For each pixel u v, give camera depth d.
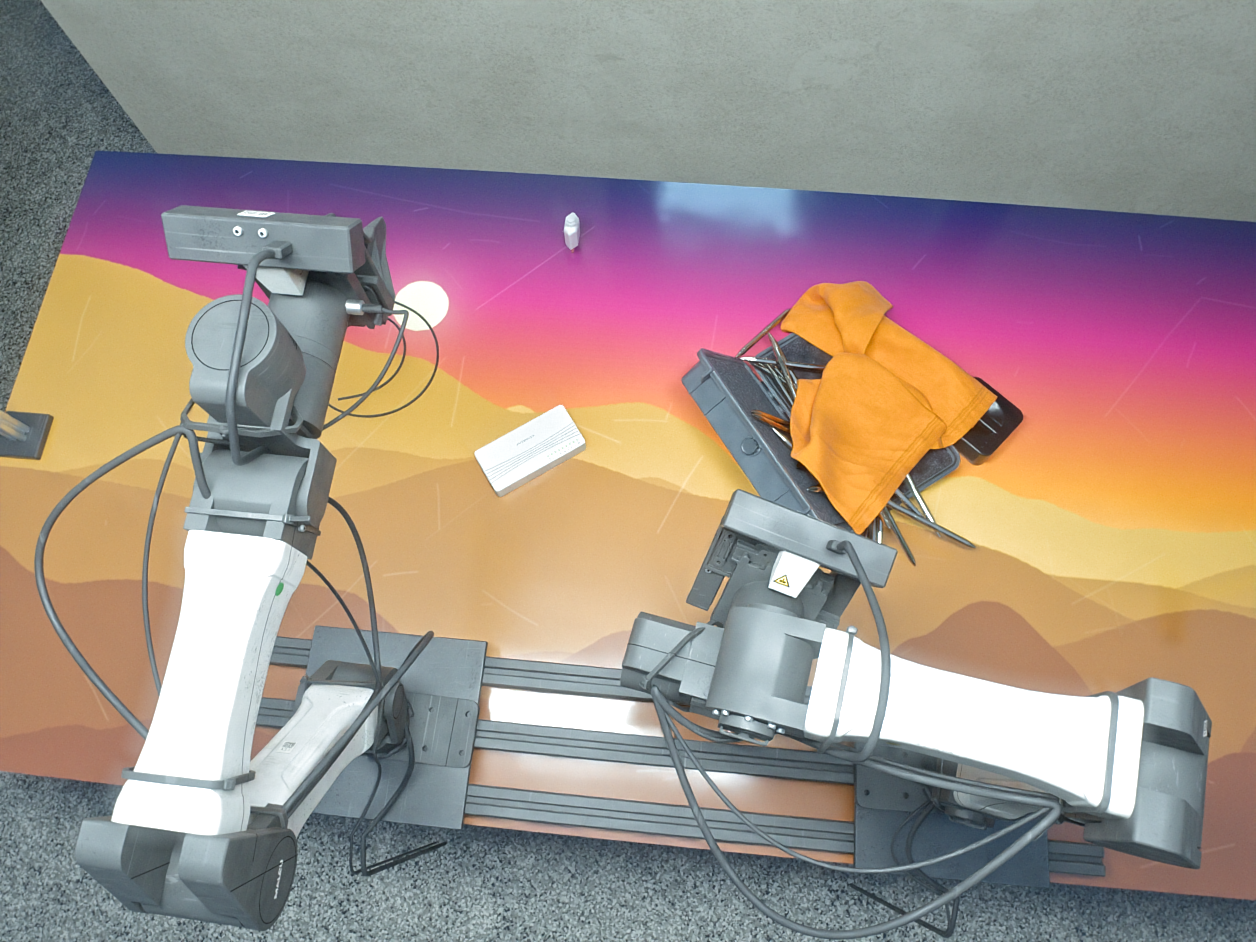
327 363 0.610
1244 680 0.950
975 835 0.874
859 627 0.982
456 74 1.488
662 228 1.160
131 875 0.500
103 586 1.023
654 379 1.089
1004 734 0.486
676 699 0.620
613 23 1.352
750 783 0.932
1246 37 1.247
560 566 1.015
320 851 1.623
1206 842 0.898
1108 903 1.554
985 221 1.150
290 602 1.010
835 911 1.565
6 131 2.200
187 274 1.159
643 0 1.305
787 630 0.534
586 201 1.178
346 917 1.585
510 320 1.122
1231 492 1.020
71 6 1.420
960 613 0.984
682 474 1.047
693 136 1.576
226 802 0.512
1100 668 0.959
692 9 1.311
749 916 1.567
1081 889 1.563
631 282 1.135
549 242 1.158
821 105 1.471
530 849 1.614
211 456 0.573
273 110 1.620
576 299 1.129
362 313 0.633
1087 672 0.958
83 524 1.049
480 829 1.628
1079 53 1.309
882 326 1.028
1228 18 1.220
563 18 1.352
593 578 1.009
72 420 1.095
